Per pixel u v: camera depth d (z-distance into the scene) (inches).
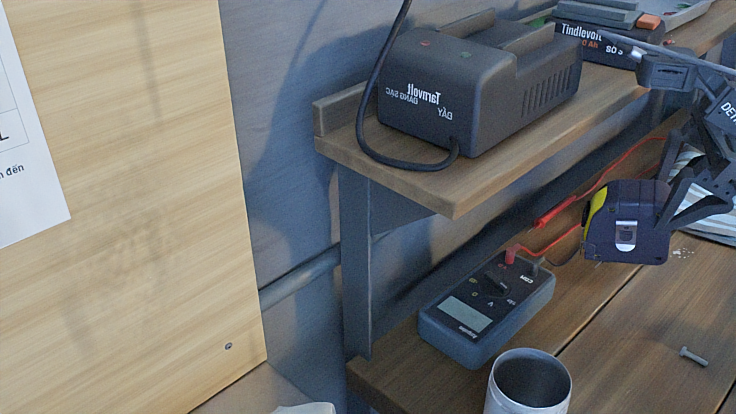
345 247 24.40
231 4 18.58
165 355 20.27
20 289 15.69
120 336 18.62
